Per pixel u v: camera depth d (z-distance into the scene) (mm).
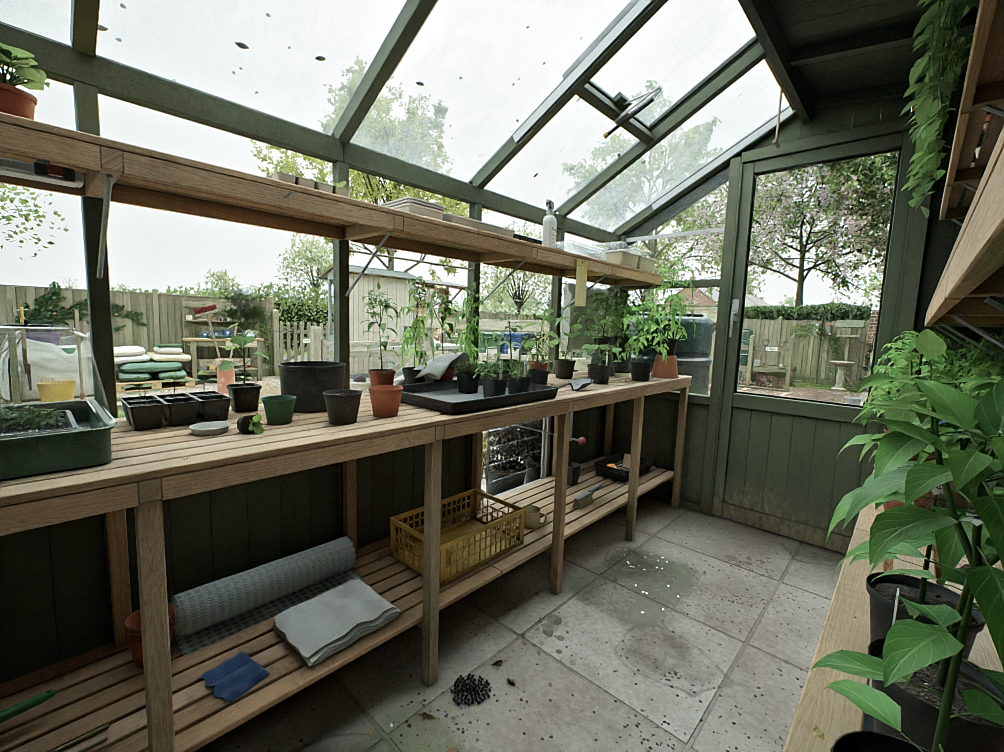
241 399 1370
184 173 1030
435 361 1925
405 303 8127
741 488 2771
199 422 1244
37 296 6464
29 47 1077
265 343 8799
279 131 1501
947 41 905
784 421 2592
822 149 2387
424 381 1906
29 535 1181
